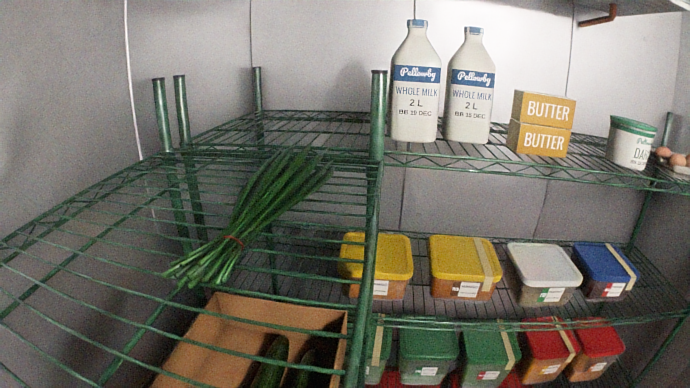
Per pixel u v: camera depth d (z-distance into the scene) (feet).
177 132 2.156
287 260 4.253
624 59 2.549
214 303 2.120
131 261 1.738
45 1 0.882
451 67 1.979
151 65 1.759
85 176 1.349
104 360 1.418
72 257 0.813
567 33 2.606
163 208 1.135
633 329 3.004
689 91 2.243
